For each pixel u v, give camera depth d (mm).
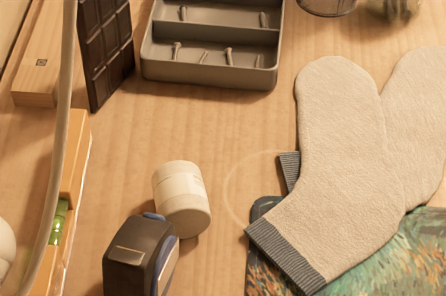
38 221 607
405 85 707
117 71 692
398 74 717
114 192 627
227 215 613
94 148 659
